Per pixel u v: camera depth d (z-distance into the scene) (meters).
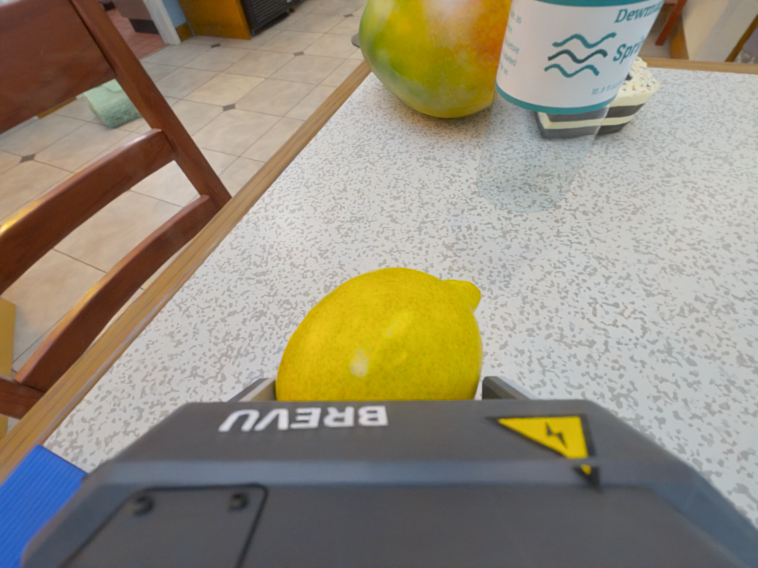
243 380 0.181
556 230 0.225
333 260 0.227
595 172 0.256
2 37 0.317
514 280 0.204
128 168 0.434
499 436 0.057
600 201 0.237
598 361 0.170
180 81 2.301
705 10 1.658
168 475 0.051
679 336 0.174
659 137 0.275
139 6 2.817
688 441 0.146
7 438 0.173
